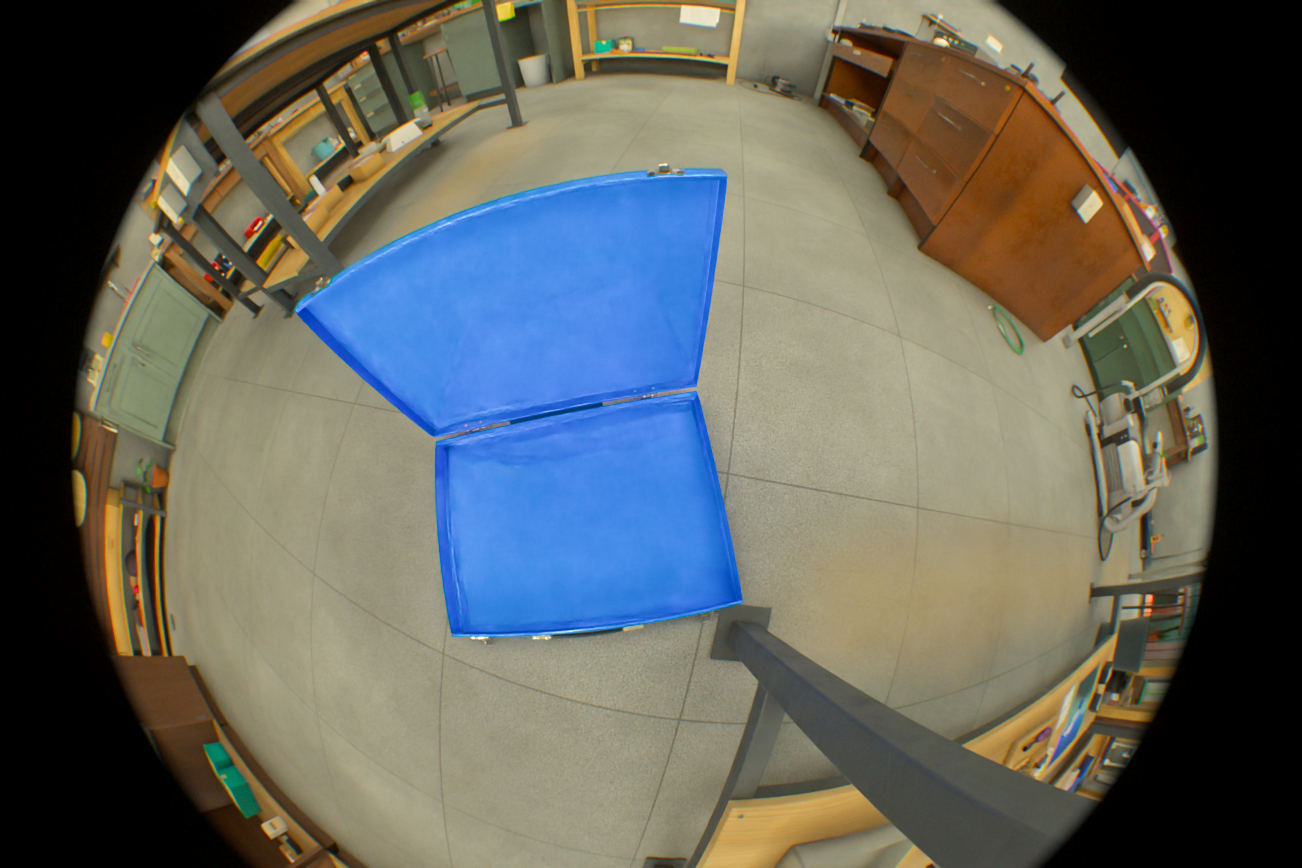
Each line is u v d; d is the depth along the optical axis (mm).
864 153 870
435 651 411
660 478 487
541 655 419
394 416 526
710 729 383
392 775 312
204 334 648
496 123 990
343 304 221
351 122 1110
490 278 266
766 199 704
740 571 454
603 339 384
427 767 334
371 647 402
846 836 160
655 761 367
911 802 52
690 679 410
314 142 889
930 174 502
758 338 562
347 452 506
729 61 1026
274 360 599
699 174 193
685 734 382
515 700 395
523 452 501
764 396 530
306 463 499
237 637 339
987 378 559
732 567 442
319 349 590
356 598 427
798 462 499
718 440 509
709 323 570
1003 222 394
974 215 450
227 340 696
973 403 536
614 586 445
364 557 450
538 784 345
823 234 667
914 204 694
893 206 767
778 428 514
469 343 336
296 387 560
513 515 474
